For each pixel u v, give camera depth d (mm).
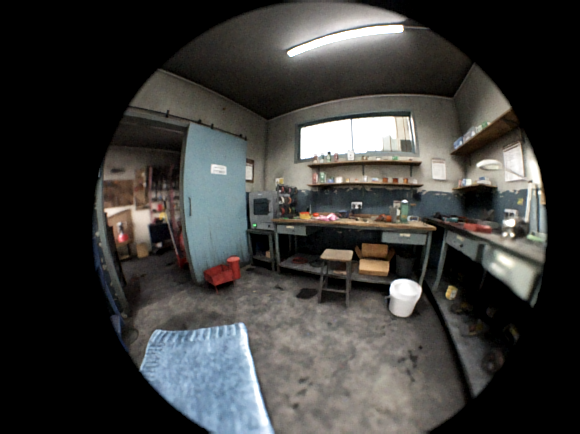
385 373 616
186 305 1095
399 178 1776
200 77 910
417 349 736
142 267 1585
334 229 2268
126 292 856
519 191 502
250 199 2196
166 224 2572
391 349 796
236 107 1695
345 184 1977
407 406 365
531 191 376
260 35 620
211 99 1269
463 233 759
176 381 342
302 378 628
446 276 1409
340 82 1448
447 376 444
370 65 1065
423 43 545
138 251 1901
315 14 456
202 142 1343
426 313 1088
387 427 283
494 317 546
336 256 1378
